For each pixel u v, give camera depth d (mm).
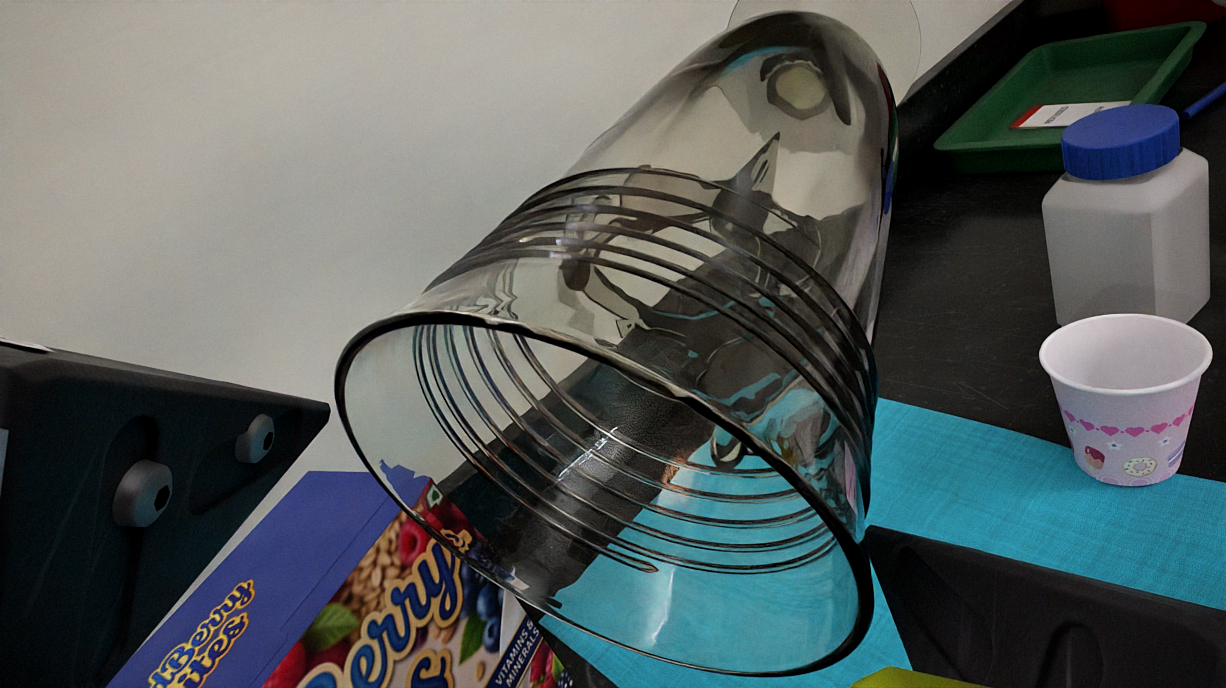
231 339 365
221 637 190
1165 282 387
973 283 526
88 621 60
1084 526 336
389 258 408
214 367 362
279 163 366
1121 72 702
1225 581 292
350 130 385
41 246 313
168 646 196
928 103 676
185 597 369
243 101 352
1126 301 402
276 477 91
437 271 426
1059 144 574
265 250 368
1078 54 732
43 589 52
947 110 697
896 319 527
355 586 193
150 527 65
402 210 408
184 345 352
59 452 51
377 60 388
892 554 97
